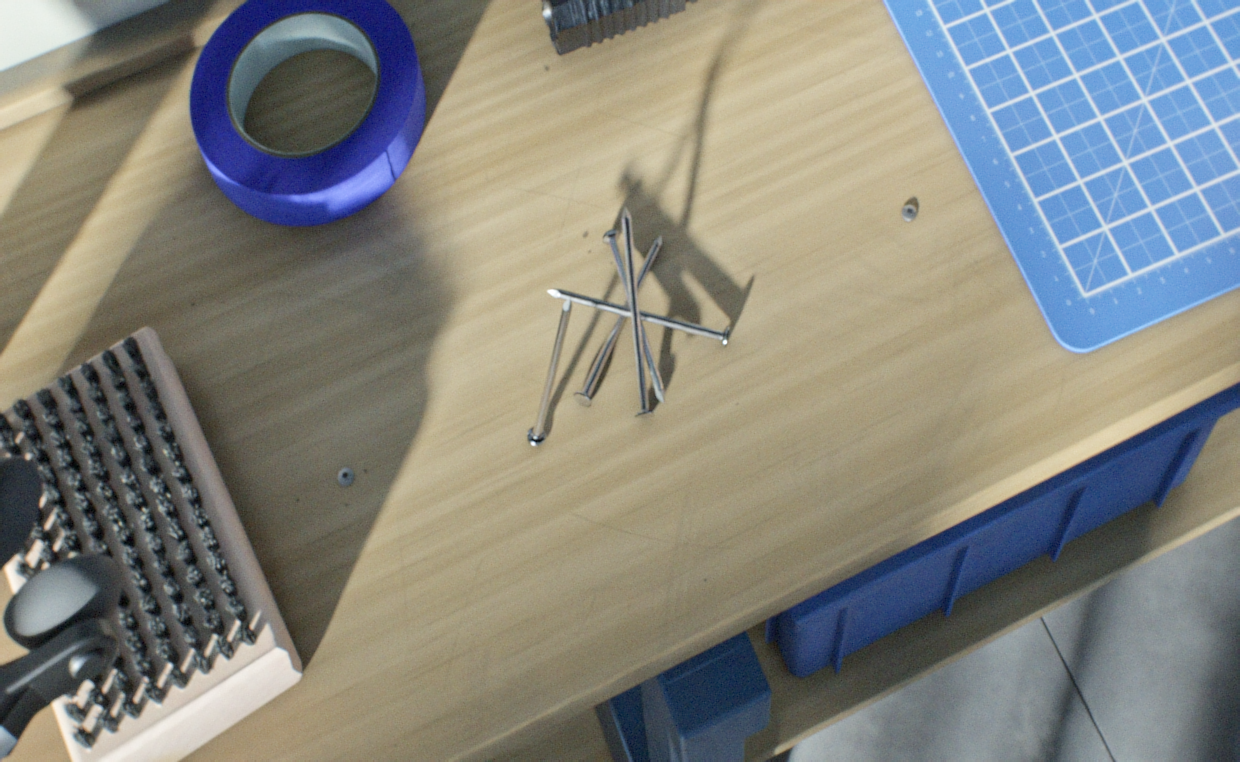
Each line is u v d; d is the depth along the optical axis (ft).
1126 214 2.403
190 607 2.062
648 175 2.497
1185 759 4.510
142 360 2.228
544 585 2.210
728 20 2.621
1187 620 4.685
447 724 2.133
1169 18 2.558
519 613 2.195
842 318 2.366
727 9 2.631
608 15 2.534
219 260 2.475
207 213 2.515
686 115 2.543
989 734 4.574
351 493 2.289
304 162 2.449
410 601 2.212
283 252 2.475
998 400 2.293
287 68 2.631
